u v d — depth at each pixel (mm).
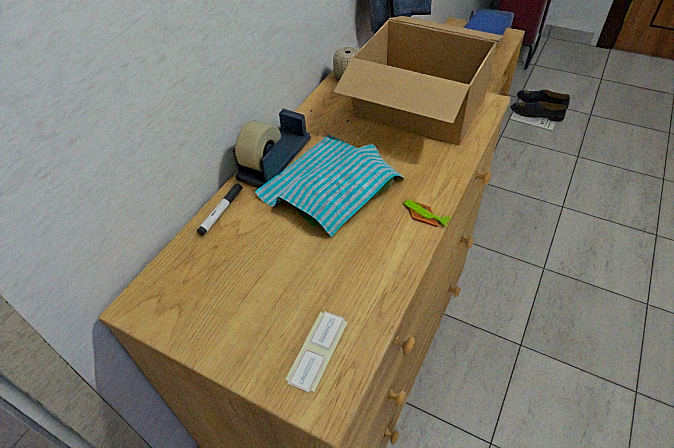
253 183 1001
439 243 898
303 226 931
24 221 657
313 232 920
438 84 971
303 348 760
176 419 1201
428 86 974
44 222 685
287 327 787
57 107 646
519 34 2020
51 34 606
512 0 2432
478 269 1799
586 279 1750
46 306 736
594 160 2165
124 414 1002
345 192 914
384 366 826
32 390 750
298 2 1076
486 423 1431
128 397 995
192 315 810
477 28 1917
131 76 737
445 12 2136
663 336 1591
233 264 877
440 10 2059
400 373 1063
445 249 1052
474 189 1176
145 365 921
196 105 888
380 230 917
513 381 1512
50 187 676
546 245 1860
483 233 1912
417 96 970
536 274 1773
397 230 915
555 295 1711
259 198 987
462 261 1562
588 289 1722
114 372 930
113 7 671
